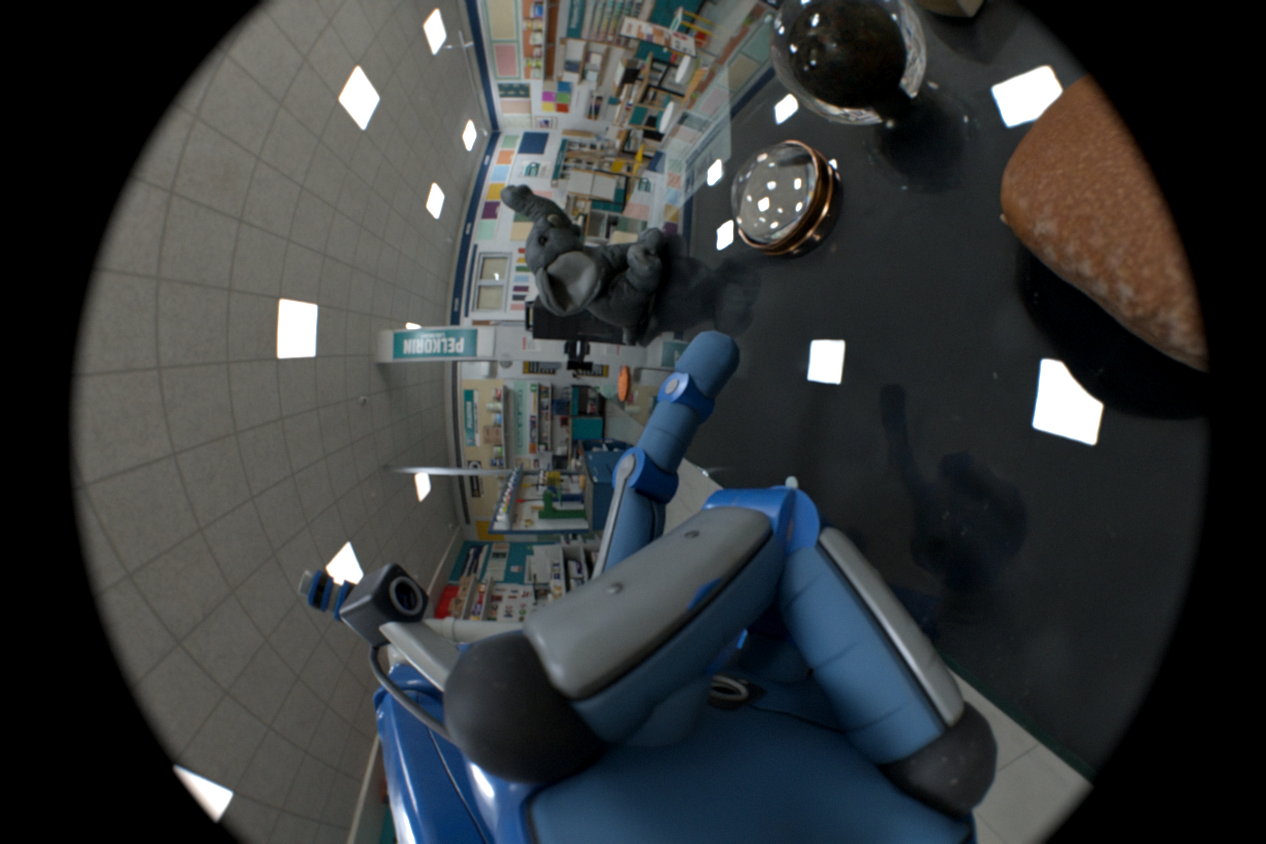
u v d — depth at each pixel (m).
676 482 0.097
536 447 6.829
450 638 0.388
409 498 4.154
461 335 3.339
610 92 3.422
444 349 3.307
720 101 0.193
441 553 5.345
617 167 2.833
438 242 4.172
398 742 0.063
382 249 2.462
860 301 0.116
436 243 4.101
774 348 0.192
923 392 0.087
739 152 0.191
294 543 1.271
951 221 0.052
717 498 0.054
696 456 0.313
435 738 0.085
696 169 0.280
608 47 2.098
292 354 1.317
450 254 4.933
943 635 0.057
